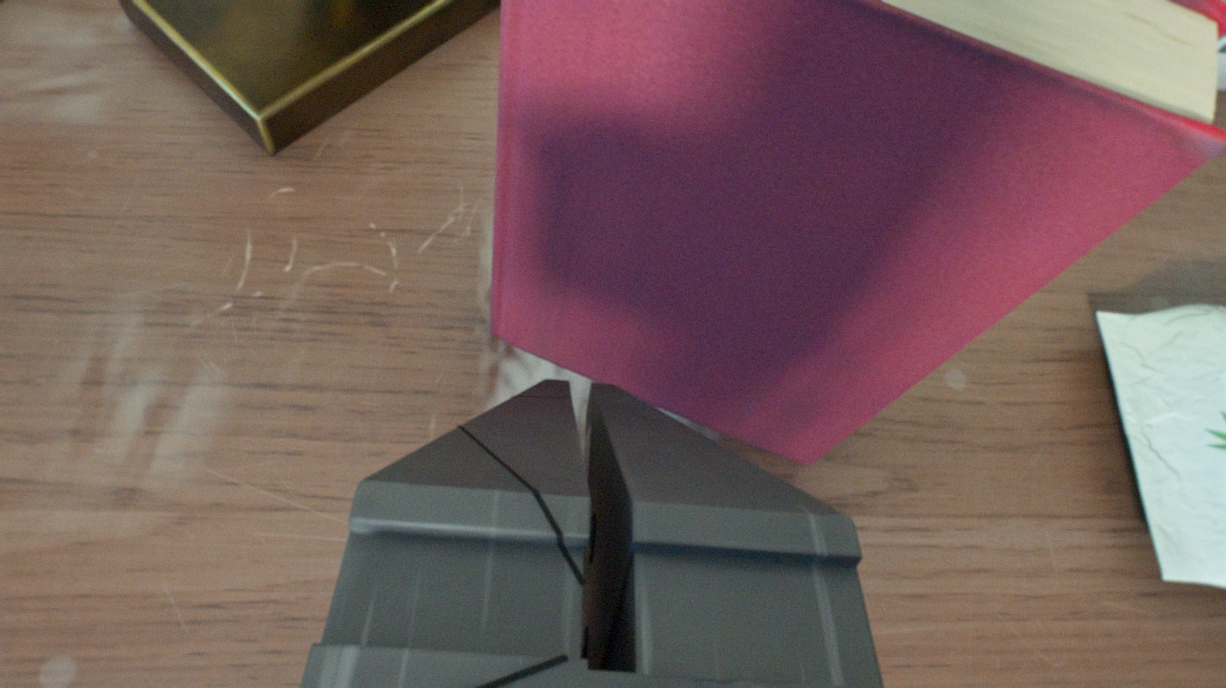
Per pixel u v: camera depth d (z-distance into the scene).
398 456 0.337
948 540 0.354
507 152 0.244
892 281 0.228
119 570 0.306
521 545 0.091
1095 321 0.409
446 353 0.357
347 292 0.362
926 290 0.227
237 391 0.339
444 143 0.400
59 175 0.366
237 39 0.373
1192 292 0.425
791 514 0.096
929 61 0.165
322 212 0.376
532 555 0.091
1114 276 0.422
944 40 0.160
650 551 0.093
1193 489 0.355
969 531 0.357
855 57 0.171
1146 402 0.374
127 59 0.395
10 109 0.376
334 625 0.083
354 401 0.344
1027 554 0.356
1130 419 0.370
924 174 0.191
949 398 0.381
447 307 0.366
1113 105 0.159
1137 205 0.178
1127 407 0.372
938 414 0.377
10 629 0.294
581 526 0.092
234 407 0.336
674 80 0.194
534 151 0.238
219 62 0.367
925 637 0.336
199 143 0.382
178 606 0.304
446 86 0.413
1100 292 0.417
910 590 0.343
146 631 0.300
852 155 0.194
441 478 0.096
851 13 0.162
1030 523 0.362
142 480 0.320
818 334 0.264
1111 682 0.339
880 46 0.166
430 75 0.415
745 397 0.321
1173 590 0.359
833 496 0.355
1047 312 0.408
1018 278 0.210
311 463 0.331
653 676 0.079
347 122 0.397
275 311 0.354
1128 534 0.366
